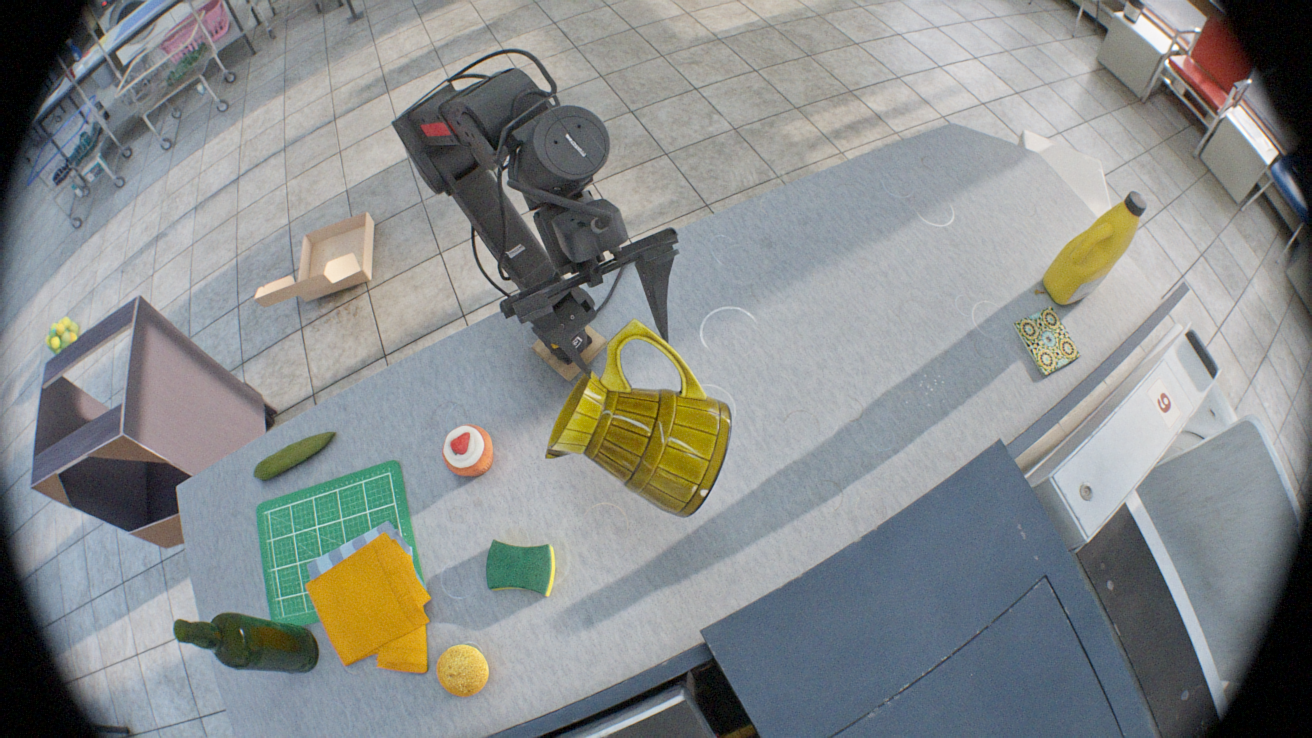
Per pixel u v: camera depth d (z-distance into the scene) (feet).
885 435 2.767
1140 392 2.015
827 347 2.997
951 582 1.798
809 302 3.121
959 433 2.738
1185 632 1.570
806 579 1.857
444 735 2.234
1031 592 1.739
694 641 2.408
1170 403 1.975
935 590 1.793
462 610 2.510
